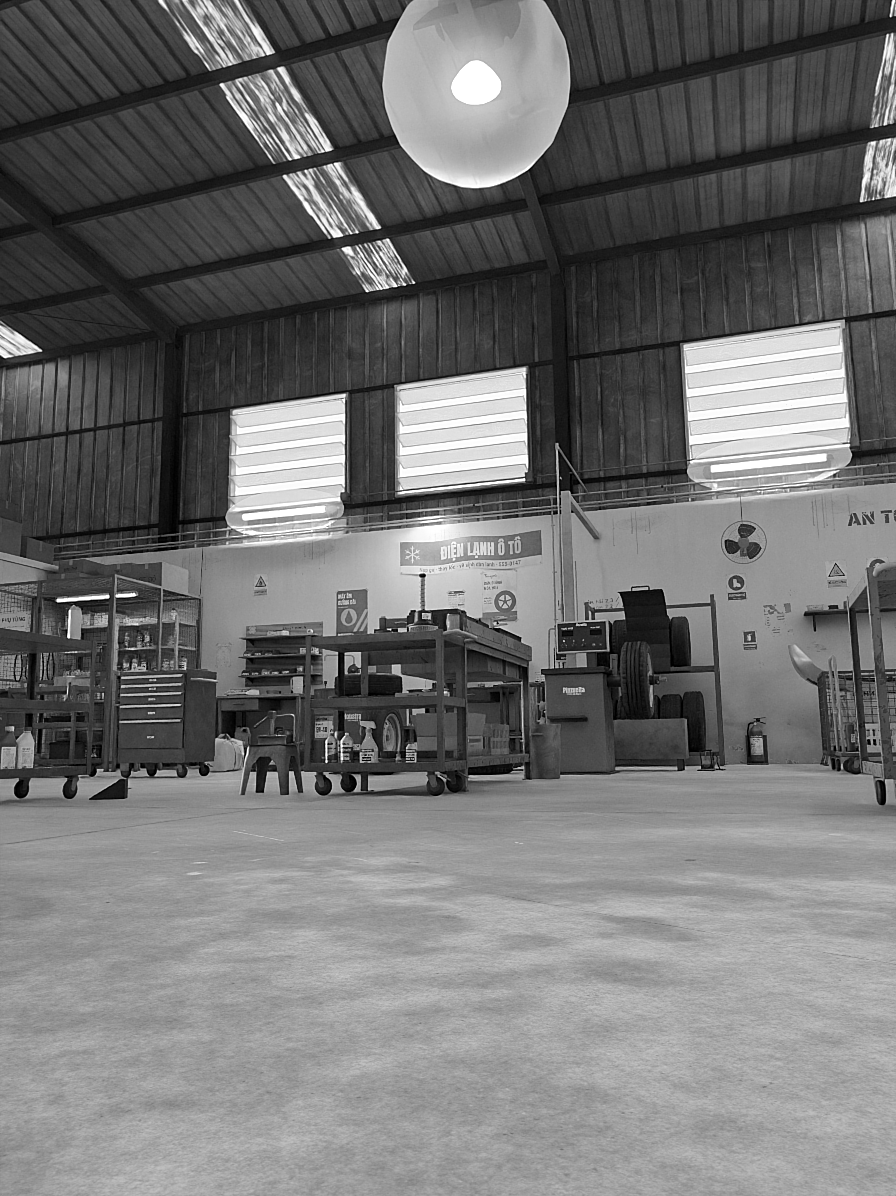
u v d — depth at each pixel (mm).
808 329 10030
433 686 10154
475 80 6974
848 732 6708
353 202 10193
